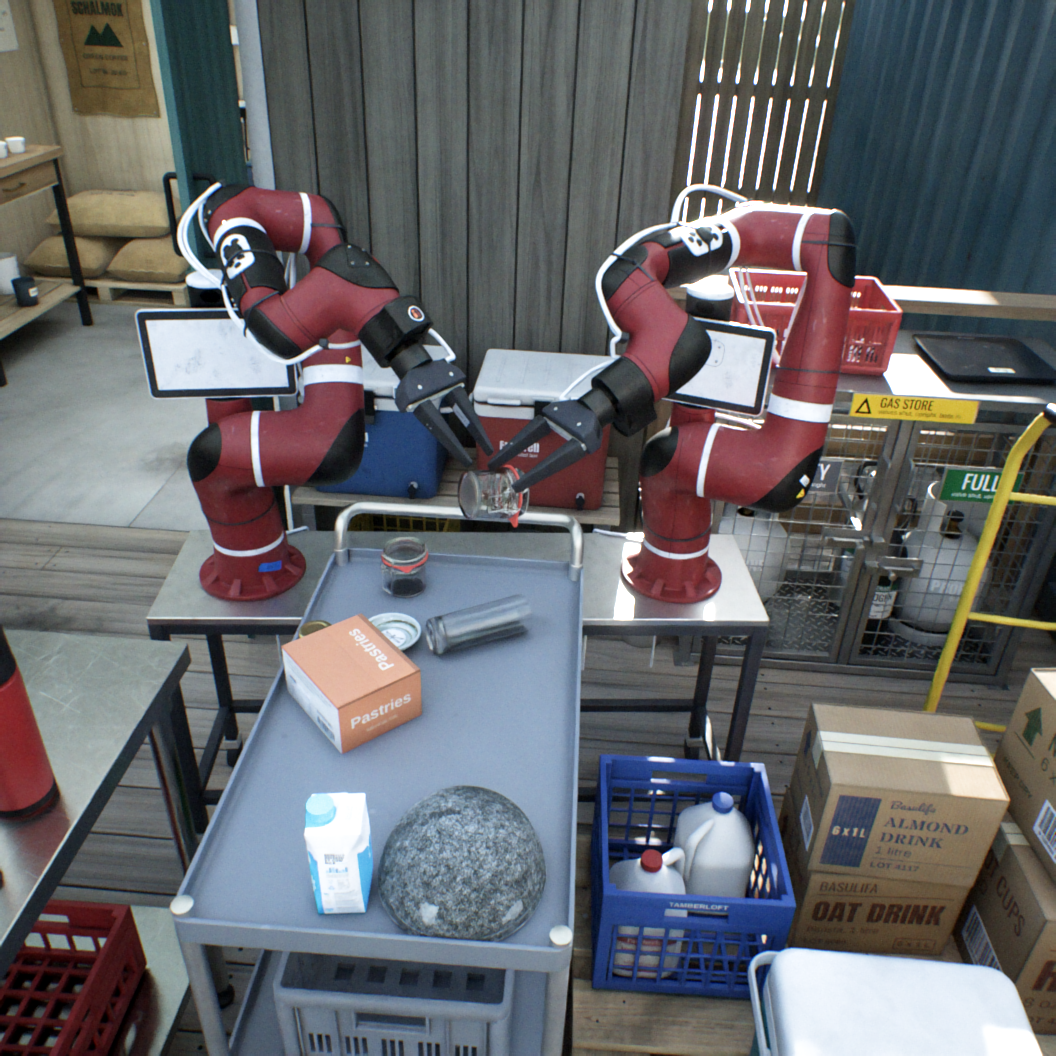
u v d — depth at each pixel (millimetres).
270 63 2489
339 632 1347
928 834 1635
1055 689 1617
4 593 2941
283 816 1166
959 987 1404
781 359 1601
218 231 1504
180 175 2084
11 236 5230
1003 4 3633
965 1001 1385
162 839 2171
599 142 2538
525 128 2532
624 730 2529
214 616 1765
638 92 2466
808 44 6309
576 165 2573
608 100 2481
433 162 2594
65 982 1586
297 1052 1226
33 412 4063
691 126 6626
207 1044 1146
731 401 1689
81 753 1228
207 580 1840
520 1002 1337
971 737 1708
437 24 2414
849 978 1409
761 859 1828
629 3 2361
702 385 1695
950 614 2745
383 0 2394
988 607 3092
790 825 1844
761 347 1621
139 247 5239
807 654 2742
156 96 5446
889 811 1615
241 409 1679
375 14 2412
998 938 1682
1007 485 1793
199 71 2178
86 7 5217
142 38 5282
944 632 2906
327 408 1636
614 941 1652
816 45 6309
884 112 5092
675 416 1741
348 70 2486
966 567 2701
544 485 2661
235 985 1866
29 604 2898
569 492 2667
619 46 2413
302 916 1047
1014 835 1681
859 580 2590
